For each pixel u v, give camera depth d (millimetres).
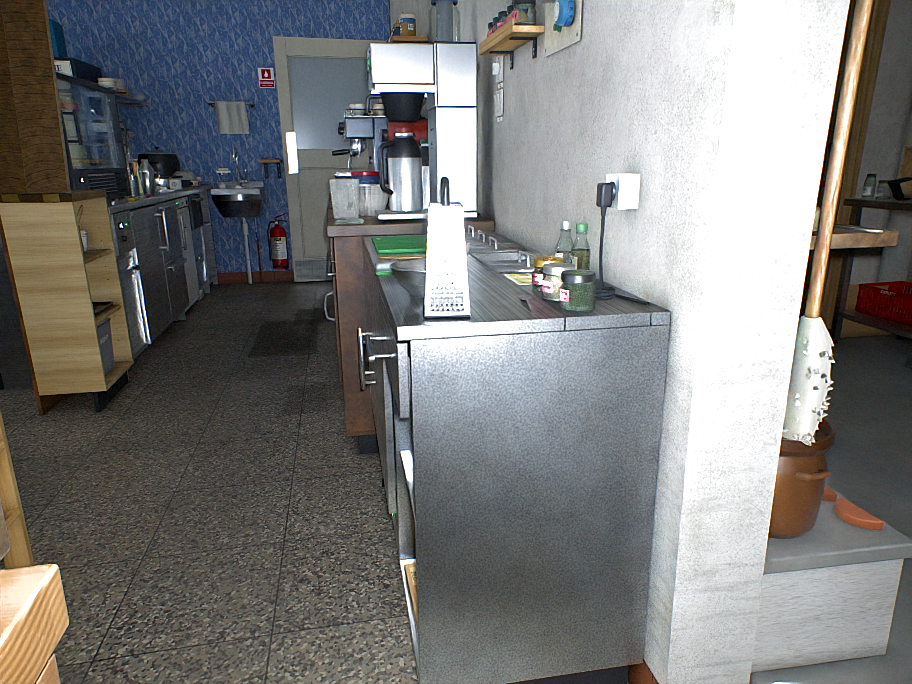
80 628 1632
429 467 1146
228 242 5976
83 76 5005
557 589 1270
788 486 1392
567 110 1600
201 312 4938
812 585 1426
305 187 5876
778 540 1439
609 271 1407
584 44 1473
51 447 2649
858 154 3934
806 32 962
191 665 1505
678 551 1188
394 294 1316
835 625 1470
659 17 1141
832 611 1457
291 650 1542
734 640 1272
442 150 2306
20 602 321
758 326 1087
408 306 1208
